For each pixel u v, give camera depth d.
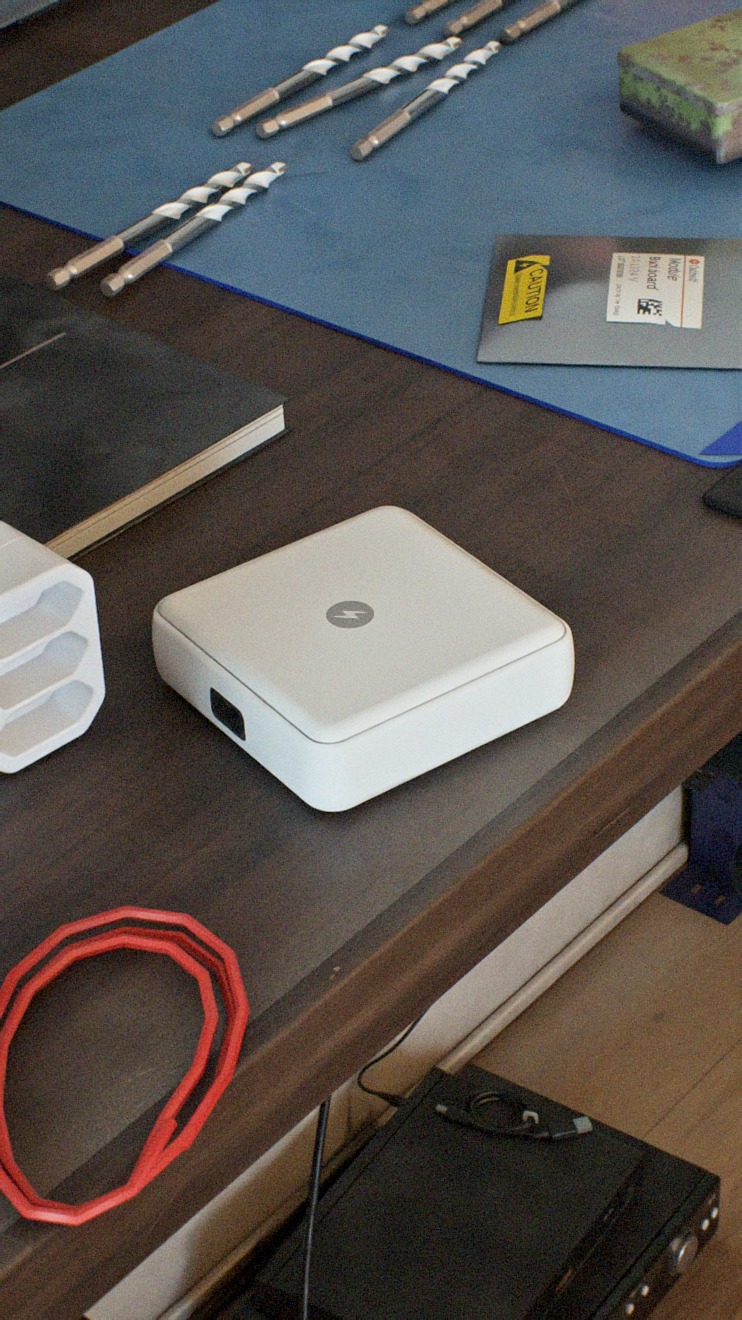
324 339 1.094
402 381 1.067
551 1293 2.169
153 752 0.891
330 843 0.853
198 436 1.014
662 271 1.107
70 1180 0.747
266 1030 0.789
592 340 1.075
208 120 1.246
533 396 1.051
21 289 1.105
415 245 1.148
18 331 1.078
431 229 1.159
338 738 0.846
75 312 1.089
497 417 1.044
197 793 0.874
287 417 1.049
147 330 1.104
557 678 0.886
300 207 1.178
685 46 1.210
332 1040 0.810
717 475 1.008
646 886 2.654
